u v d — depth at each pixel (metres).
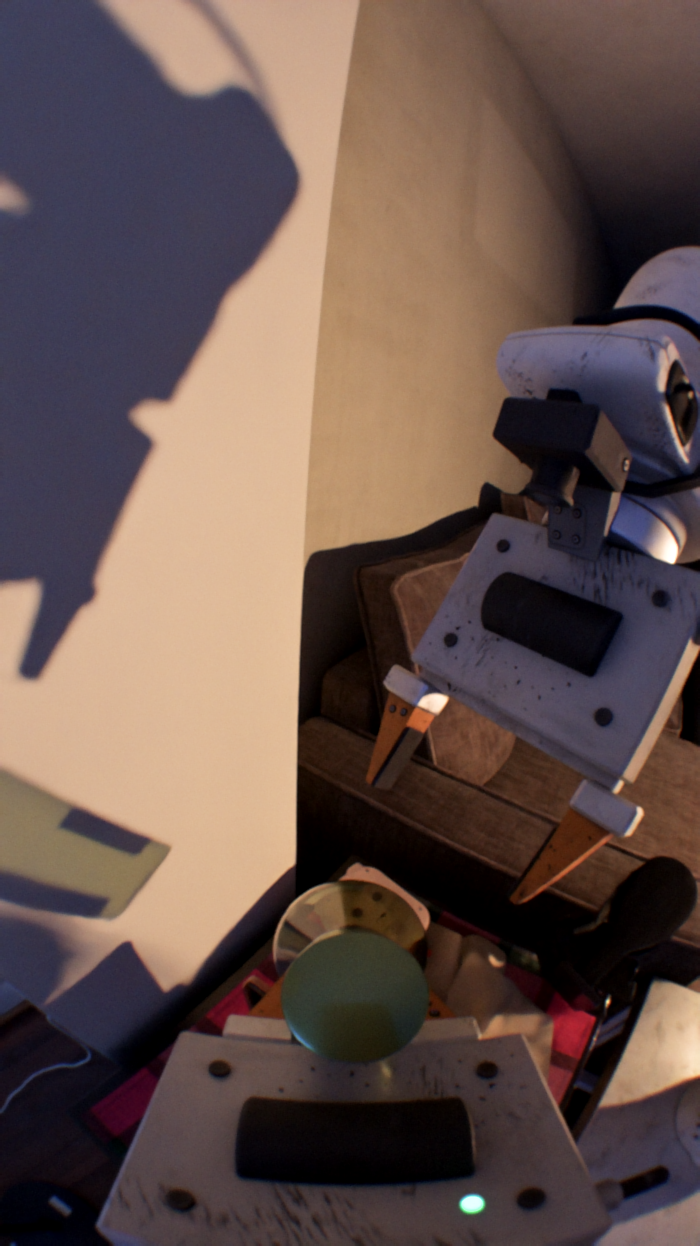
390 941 0.091
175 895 0.391
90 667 0.258
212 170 0.190
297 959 0.088
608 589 0.164
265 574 0.368
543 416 0.132
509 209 1.008
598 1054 0.661
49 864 0.259
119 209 0.164
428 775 0.804
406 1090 0.084
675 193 1.282
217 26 0.121
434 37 0.482
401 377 0.873
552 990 0.470
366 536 0.964
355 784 0.779
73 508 0.218
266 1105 0.070
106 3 0.068
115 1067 0.676
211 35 0.124
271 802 0.488
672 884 0.483
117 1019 0.357
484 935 0.555
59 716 0.247
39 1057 0.628
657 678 0.141
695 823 0.898
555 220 1.337
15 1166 0.330
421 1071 0.091
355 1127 0.064
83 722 0.263
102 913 0.313
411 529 1.124
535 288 1.345
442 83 0.578
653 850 0.842
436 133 0.645
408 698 0.210
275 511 0.353
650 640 0.147
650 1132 0.274
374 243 0.660
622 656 0.152
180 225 0.195
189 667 0.330
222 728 0.382
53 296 0.162
